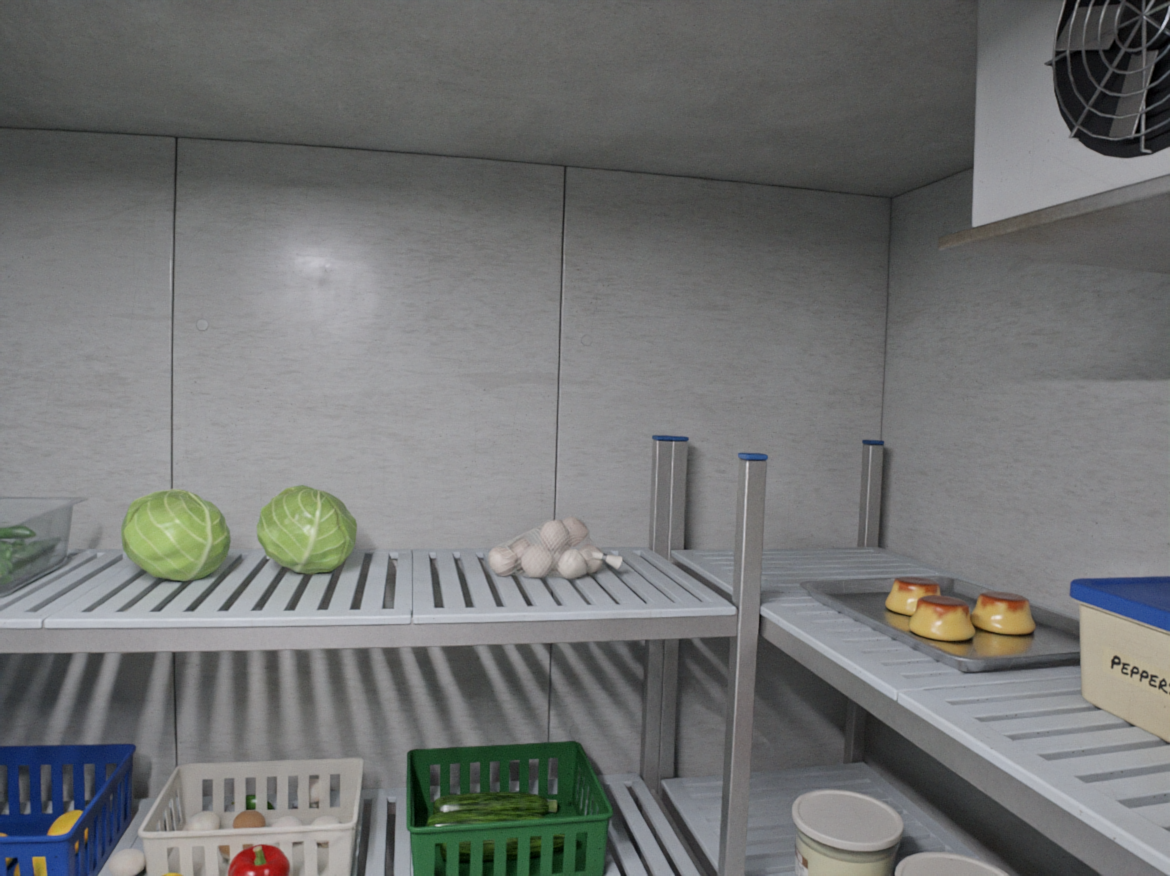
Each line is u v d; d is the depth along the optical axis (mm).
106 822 1148
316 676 1442
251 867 1027
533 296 1479
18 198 1291
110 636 930
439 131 1297
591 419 1516
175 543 1067
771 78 1032
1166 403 998
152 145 1329
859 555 1485
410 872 1182
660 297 1528
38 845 991
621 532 1542
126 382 1345
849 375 1619
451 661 1490
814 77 1022
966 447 1385
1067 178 646
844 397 1620
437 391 1454
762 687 1624
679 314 1538
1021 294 1258
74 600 1003
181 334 1359
